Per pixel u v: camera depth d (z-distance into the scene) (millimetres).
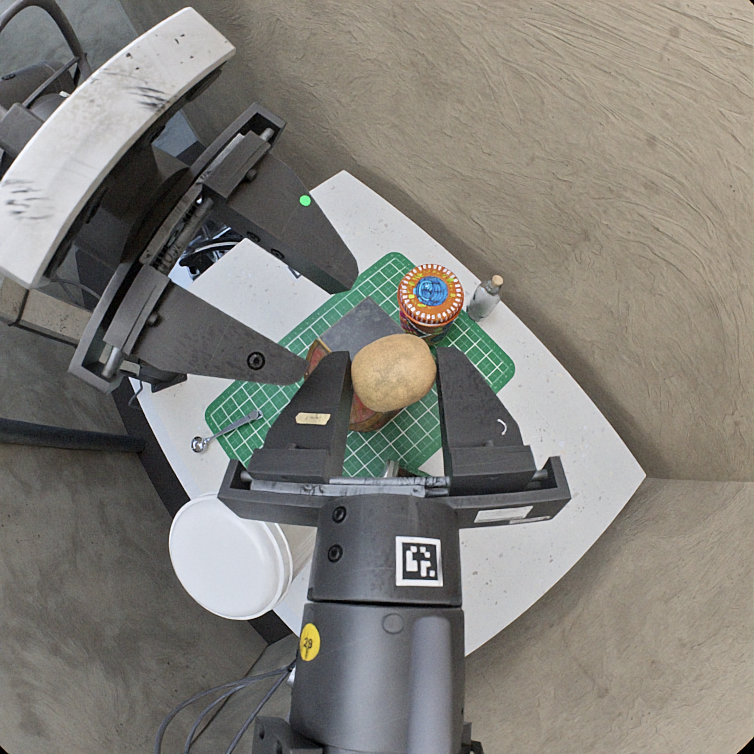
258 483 127
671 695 100
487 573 405
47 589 479
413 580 81
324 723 50
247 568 187
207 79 60
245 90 685
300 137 702
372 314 367
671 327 264
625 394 411
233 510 132
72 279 1707
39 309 251
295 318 525
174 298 111
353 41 307
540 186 307
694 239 179
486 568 408
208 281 561
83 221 56
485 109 277
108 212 81
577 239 318
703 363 241
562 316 442
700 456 303
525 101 229
